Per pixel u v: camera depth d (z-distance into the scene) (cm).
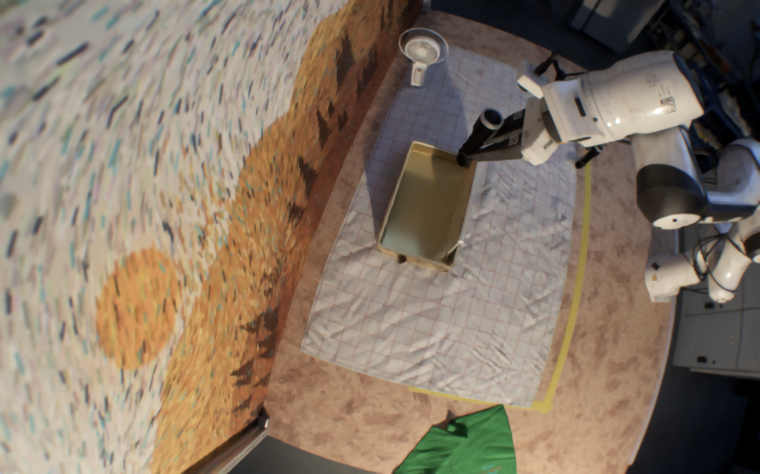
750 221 23.1
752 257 23.2
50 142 7.3
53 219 8.9
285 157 45.0
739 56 155.4
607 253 77.5
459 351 70.2
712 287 43.9
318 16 33.7
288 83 36.0
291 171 49.2
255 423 60.2
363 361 69.0
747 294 79.5
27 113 5.1
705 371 115.8
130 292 18.5
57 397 8.6
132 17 9.0
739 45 148.1
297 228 61.5
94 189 12.3
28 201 6.7
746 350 69.2
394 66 89.1
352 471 121.1
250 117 31.0
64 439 8.2
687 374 133.2
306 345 69.2
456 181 79.1
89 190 11.8
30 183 6.6
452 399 67.5
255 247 44.5
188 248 27.1
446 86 87.6
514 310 72.9
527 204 79.4
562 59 96.9
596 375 68.9
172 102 17.6
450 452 62.5
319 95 47.9
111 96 10.9
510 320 72.3
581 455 62.5
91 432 11.4
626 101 20.2
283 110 38.2
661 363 69.3
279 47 29.4
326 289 72.4
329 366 68.4
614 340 71.4
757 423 110.2
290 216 55.6
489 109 37.6
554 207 78.9
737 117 86.3
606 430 64.3
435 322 71.4
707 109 94.2
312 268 73.5
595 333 71.9
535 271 75.3
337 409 65.9
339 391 67.0
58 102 6.8
